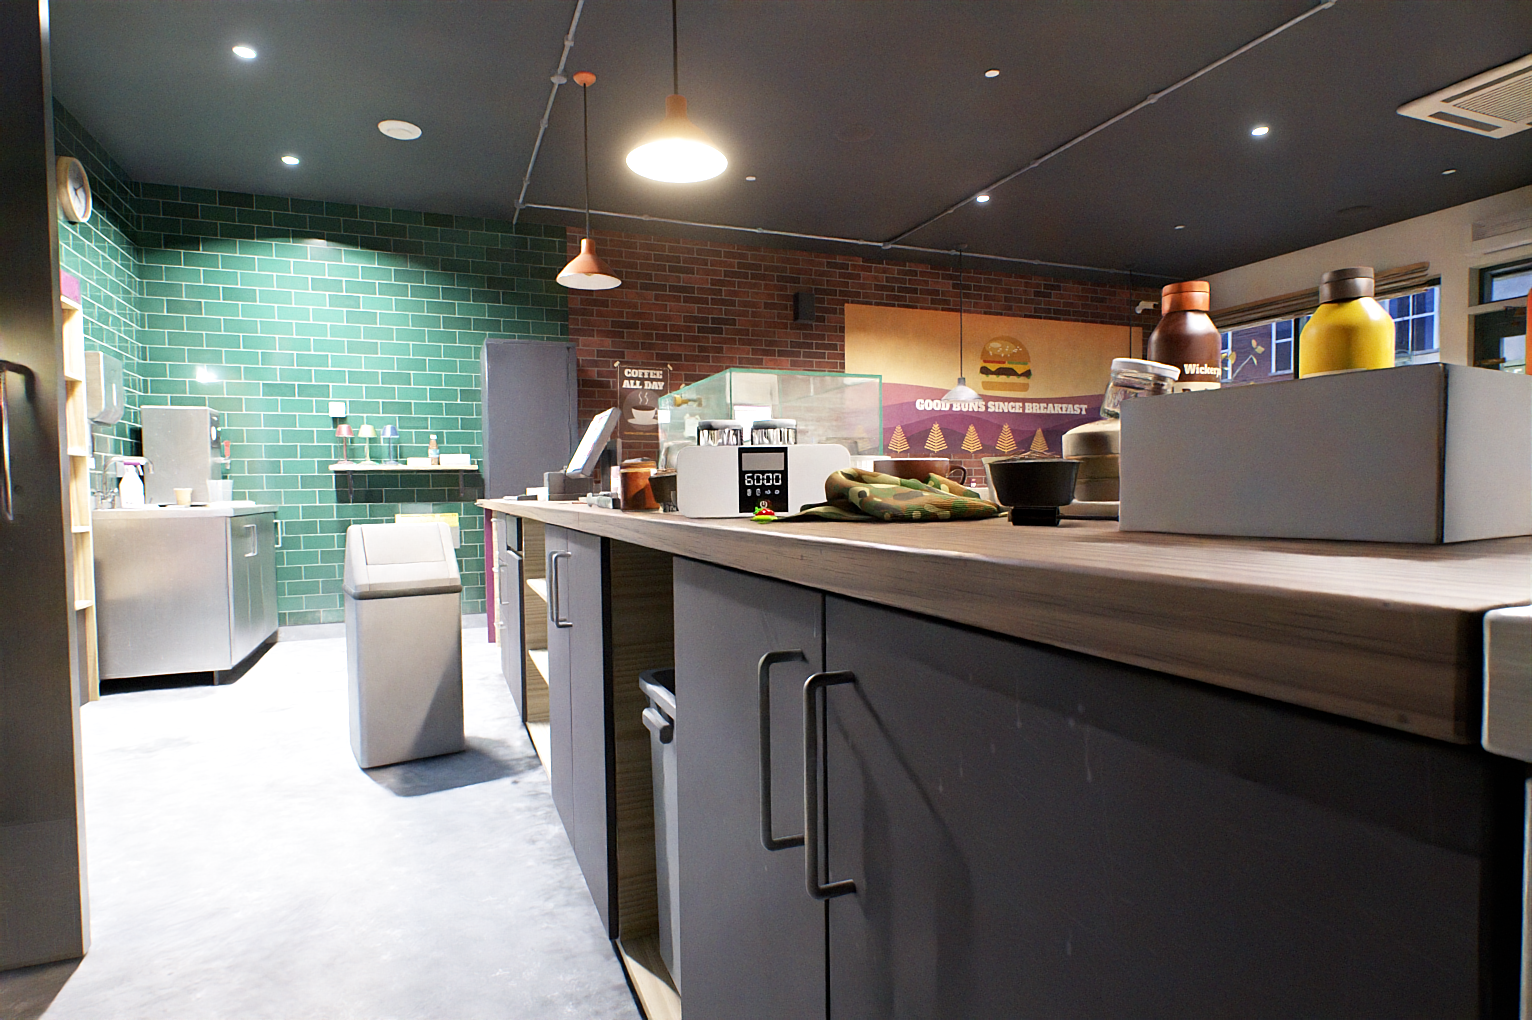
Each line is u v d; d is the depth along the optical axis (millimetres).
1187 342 886
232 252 5228
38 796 1668
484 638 5425
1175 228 6234
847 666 619
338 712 3623
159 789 2696
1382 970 272
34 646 1658
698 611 966
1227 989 326
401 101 4058
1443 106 4184
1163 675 355
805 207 5666
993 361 7453
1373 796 273
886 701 567
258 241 5279
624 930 1557
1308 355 870
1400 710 246
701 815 977
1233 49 3681
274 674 4417
